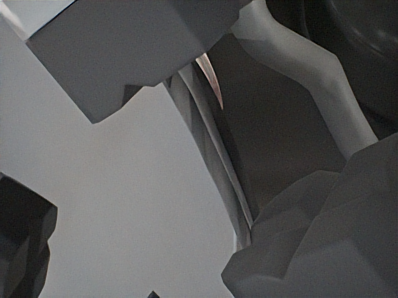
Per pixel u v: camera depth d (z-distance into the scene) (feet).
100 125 0.345
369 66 1.097
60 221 0.303
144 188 0.339
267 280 0.277
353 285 0.263
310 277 0.268
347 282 0.263
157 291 0.311
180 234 0.339
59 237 0.299
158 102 0.384
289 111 0.596
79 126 0.338
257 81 0.603
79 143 0.332
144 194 0.337
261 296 0.281
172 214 0.342
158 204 0.339
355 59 1.094
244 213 0.400
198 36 0.243
